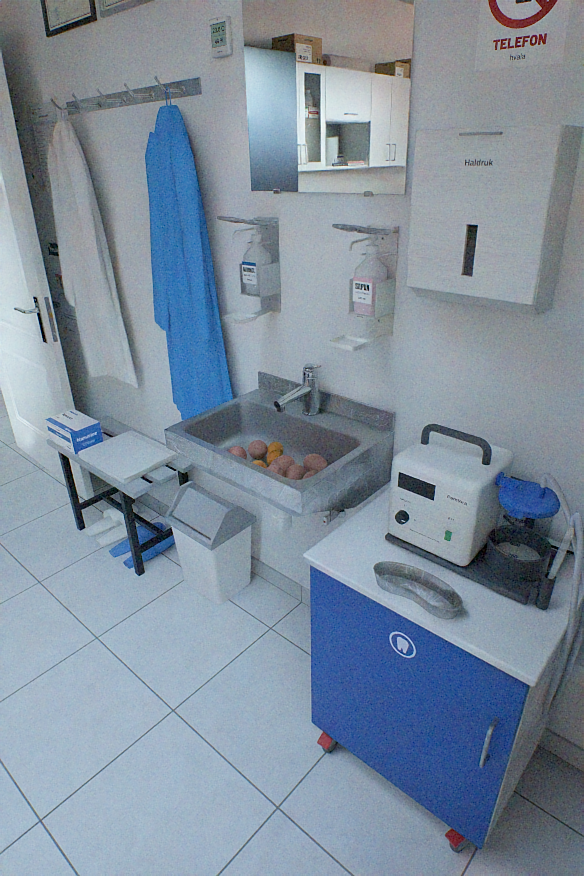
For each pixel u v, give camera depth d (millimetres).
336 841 1363
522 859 1307
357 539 1312
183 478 2306
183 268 1744
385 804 1441
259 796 1470
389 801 1447
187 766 1550
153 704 1735
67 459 2408
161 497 2612
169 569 2312
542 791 1452
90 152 2013
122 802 1462
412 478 1175
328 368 1609
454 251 1100
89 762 1565
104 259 2073
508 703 1022
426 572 1151
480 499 1099
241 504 2173
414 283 1186
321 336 1583
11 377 2970
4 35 2123
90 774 1533
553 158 922
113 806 1453
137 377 2362
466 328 1275
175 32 1535
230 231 1676
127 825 1408
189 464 2196
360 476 1455
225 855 1341
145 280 2067
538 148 931
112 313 2158
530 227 987
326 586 1272
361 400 1568
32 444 3111
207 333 1759
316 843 1361
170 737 1632
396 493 1218
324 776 1515
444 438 1257
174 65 1583
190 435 1538
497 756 1093
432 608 1077
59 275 2509
